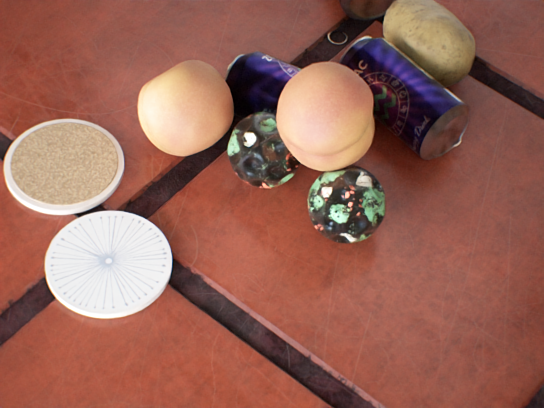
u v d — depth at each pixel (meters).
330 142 0.947
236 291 0.982
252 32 1.164
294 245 1.013
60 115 1.087
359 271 1.000
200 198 1.038
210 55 1.142
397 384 0.937
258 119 1.015
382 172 1.066
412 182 1.061
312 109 0.943
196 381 0.930
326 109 0.940
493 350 0.961
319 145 0.949
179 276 0.992
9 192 1.031
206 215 1.027
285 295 0.982
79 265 0.981
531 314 0.983
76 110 1.091
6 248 0.996
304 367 0.946
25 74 1.115
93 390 0.920
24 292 0.974
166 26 1.163
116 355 0.940
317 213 0.984
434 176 1.066
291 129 0.954
